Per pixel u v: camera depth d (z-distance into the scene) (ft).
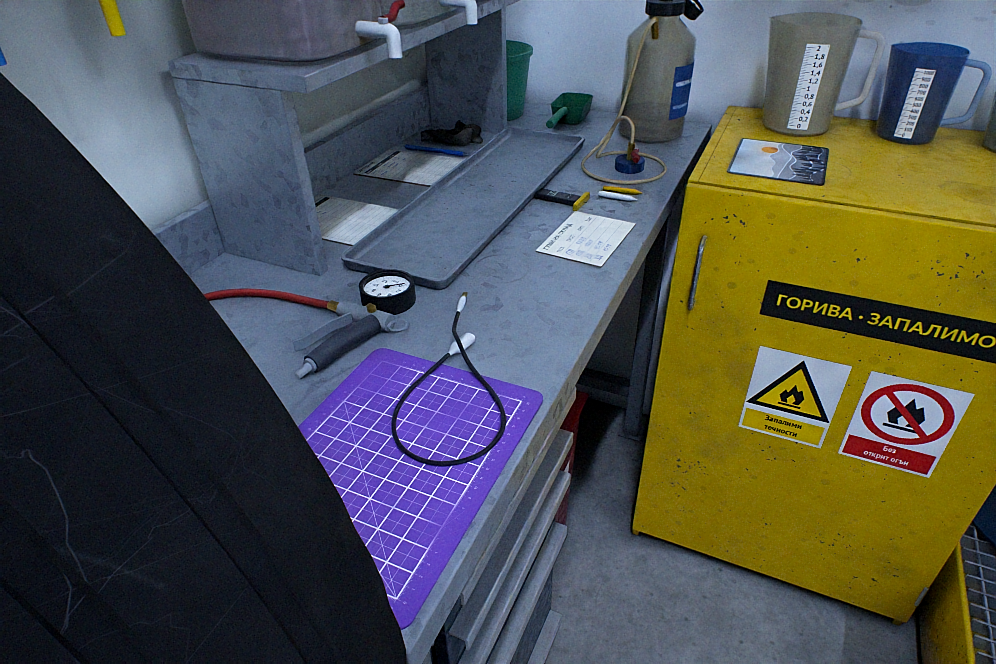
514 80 4.599
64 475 0.478
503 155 4.217
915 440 3.730
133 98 2.732
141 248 0.586
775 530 4.568
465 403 2.301
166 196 2.989
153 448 0.538
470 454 2.103
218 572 0.562
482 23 4.211
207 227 3.130
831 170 3.583
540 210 3.568
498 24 4.170
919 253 3.176
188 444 0.559
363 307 2.693
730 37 4.351
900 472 3.888
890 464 3.885
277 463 0.639
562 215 3.512
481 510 1.934
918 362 3.475
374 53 2.823
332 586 0.686
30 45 2.329
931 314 3.308
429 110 4.737
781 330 3.711
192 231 3.055
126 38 2.645
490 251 3.209
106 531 0.493
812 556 4.554
